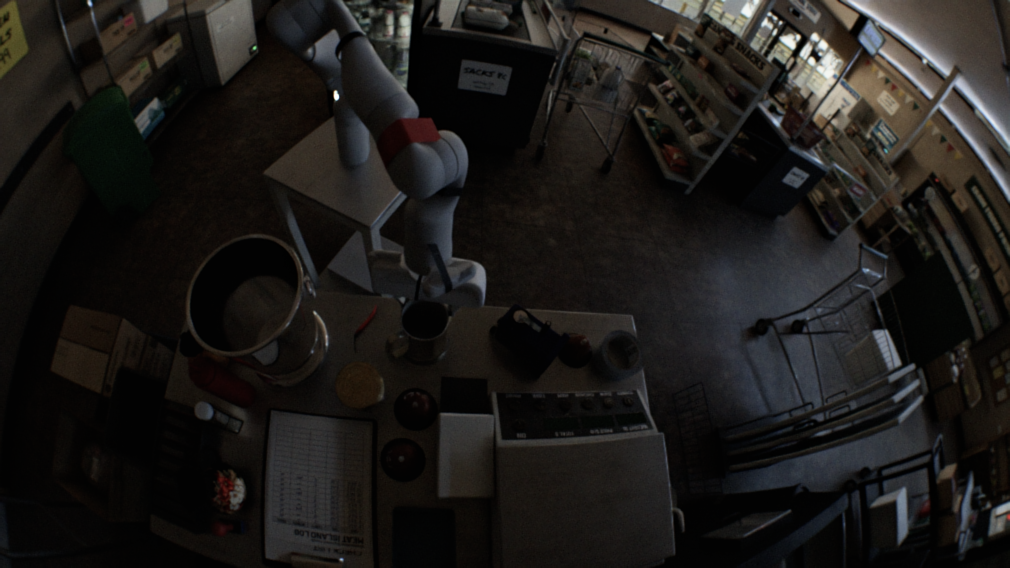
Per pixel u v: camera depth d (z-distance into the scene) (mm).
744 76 1867
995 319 1808
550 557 429
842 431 1047
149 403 724
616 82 2021
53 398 686
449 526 507
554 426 585
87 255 1186
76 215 1179
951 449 1912
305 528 436
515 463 509
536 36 1793
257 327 593
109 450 462
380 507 501
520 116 2117
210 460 443
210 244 1532
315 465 506
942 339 1702
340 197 879
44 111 626
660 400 1653
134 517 541
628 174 2660
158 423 408
